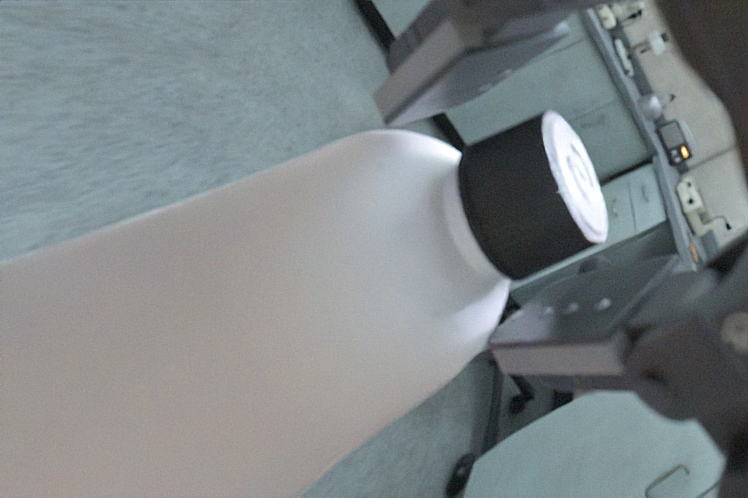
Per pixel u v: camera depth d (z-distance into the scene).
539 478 1.248
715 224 2.659
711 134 3.140
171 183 1.089
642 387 0.060
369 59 1.840
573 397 2.014
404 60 0.084
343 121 1.535
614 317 0.070
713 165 3.133
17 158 1.014
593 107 2.227
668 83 2.937
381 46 1.970
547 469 1.254
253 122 1.245
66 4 1.155
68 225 1.005
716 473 1.100
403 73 0.077
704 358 0.055
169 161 1.101
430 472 1.365
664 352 0.058
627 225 2.015
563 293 0.092
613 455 1.213
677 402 0.059
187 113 1.157
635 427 1.249
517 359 0.079
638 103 2.406
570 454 1.257
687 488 1.101
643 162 3.095
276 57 1.391
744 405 0.060
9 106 1.040
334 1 1.764
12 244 0.976
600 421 1.297
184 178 1.103
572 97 2.186
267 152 1.240
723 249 0.076
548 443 1.303
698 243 2.308
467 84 0.085
